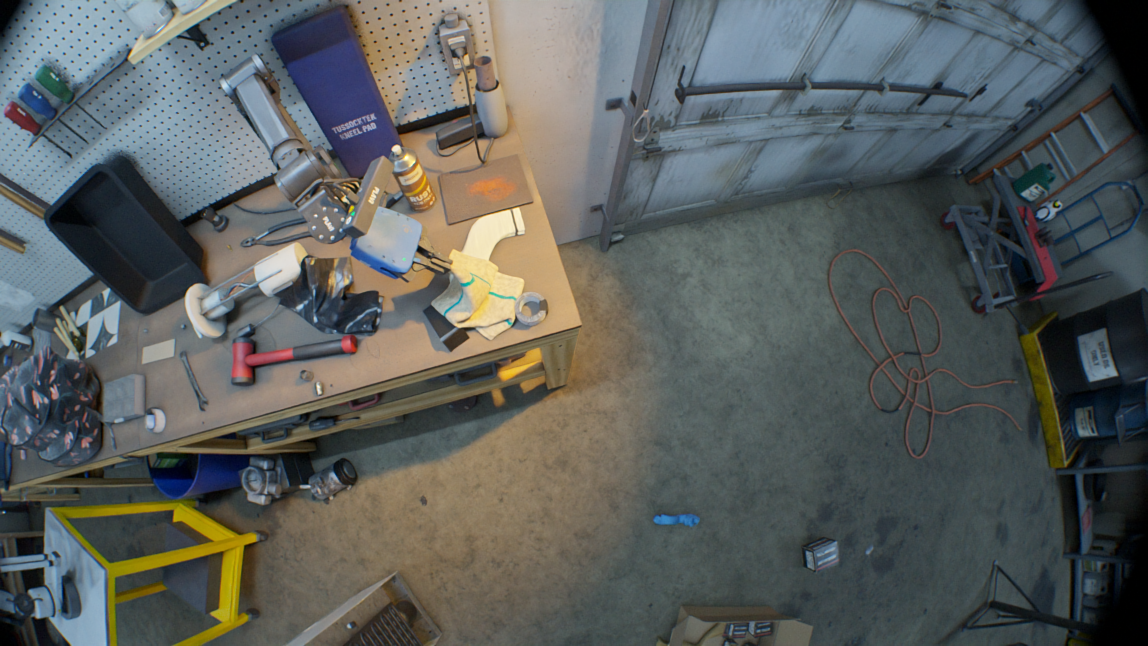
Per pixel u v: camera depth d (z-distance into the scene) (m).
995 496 1.498
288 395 0.778
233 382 0.733
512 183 0.900
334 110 0.717
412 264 0.647
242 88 0.476
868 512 1.541
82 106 0.405
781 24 0.816
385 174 0.515
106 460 0.745
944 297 1.844
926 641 1.299
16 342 0.721
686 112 1.142
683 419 1.688
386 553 1.531
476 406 1.707
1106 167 0.989
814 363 1.746
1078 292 1.459
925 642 1.298
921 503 1.532
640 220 1.789
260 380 0.786
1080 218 1.320
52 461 0.592
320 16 0.530
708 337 1.784
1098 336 1.123
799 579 1.474
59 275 0.718
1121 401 1.006
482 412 1.700
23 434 0.500
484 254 0.843
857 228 1.954
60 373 0.601
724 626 1.399
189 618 1.360
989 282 1.880
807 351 1.763
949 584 1.383
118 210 0.650
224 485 1.397
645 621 1.452
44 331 0.813
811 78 1.048
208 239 0.890
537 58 0.854
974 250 1.731
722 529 1.556
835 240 1.928
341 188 0.462
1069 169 1.302
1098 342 1.121
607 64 0.922
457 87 0.848
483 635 1.438
